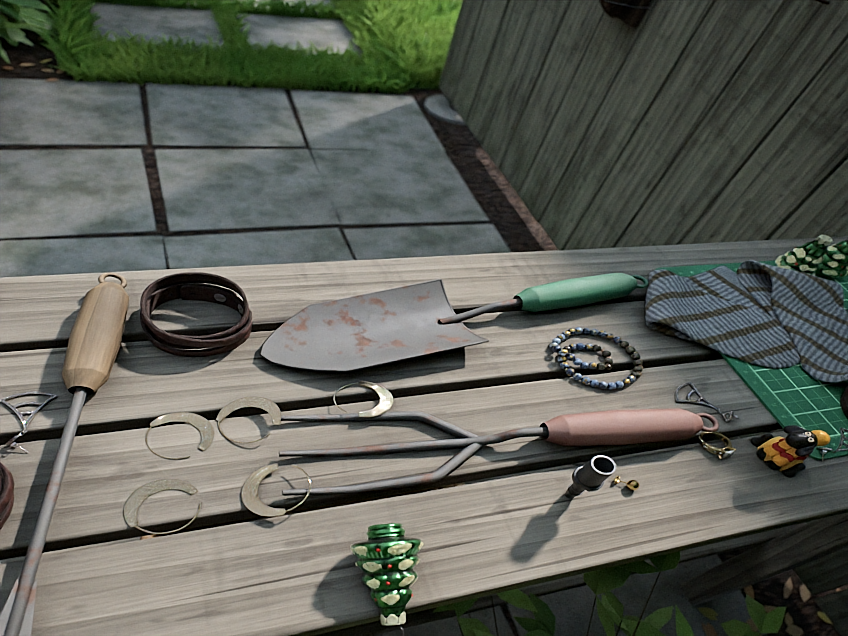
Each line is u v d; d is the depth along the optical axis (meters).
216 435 0.412
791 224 1.078
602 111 1.493
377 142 2.014
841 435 0.505
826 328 0.588
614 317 0.564
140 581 0.342
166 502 0.375
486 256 0.594
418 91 2.323
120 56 2.082
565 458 0.450
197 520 0.375
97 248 1.468
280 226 1.640
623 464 0.452
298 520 0.381
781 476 0.469
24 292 0.468
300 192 1.756
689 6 1.222
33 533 0.336
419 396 0.464
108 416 0.409
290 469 0.404
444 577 0.372
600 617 0.497
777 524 0.440
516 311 0.548
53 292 0.473
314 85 2.180
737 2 1.124
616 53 1.424
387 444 0.425
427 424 0.447
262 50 2.263
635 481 0.435
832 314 0.606
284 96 2.120
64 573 0.338
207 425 0.416
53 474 0.360
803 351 0.559
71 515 0.360
